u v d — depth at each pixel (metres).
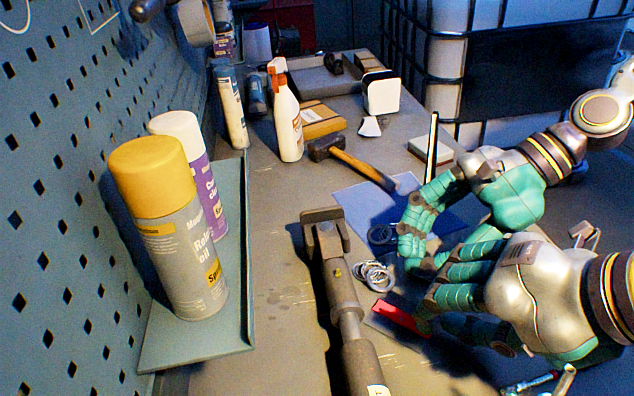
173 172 0.347
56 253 0.300
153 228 0.363
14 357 0.241
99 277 0.359
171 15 0.847
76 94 0.372
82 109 0.379
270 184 1.002
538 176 0.604
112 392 0.348
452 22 1.769
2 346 0.233
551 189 2.343
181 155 0.356
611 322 0.345
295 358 0.607
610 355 0.396
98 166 0.393
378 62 1.710
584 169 2.300
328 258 0.680
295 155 1.071
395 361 0.591
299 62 1.690
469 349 0.598
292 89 1.525
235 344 0.413
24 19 0.309
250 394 0.567
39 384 0.258
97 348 0.336
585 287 0.368
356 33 4.022
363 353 0.531
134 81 0.541
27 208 0.275
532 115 2.068
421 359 0.591
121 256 0.411
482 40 1.774
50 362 0.273
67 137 0.344
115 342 0.368
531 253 0.401
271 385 0.576
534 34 1.788
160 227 0.363
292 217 0.888
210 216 0.523
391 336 0.623
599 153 2.617
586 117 0.578
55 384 0.274
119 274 0.399
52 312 0.284
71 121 0.355
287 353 0.615
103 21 0.467
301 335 0.640
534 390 0.542
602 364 0.565
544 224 2.103
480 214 0.849
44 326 0.273
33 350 0.258
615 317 0.342
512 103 1.973
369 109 1.266
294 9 2.818
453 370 0.574
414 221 0.667
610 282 0.347
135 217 0.363
